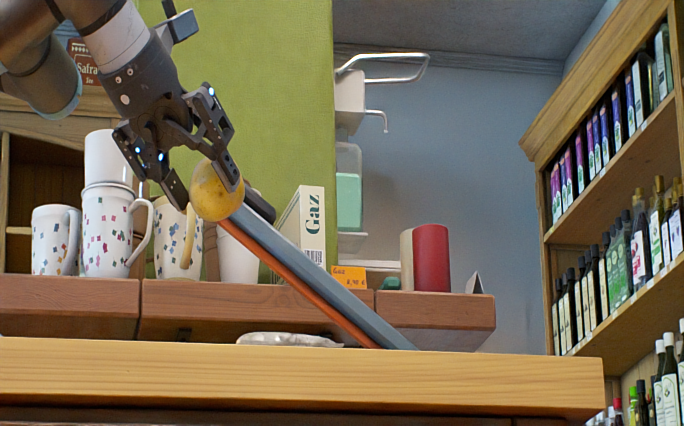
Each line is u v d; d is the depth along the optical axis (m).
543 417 1.500
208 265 2.379
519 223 6.163
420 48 6.227
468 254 6.073
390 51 6.199
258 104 2.550
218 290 2.192
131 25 1.523
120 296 2.157
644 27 4.816
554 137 5.611
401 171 6.106
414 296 2.259
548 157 5.669
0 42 1.484
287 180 2.524
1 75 1.592
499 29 6.103
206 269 2.386
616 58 5.038
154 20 2.549
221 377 1.403
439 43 6.193
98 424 1.388
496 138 6.246
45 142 5.581
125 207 2.210
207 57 2.552
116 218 2.196
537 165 5.790
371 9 5.917
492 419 1.485
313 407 1.439
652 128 4.791
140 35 1.531
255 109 2.546
